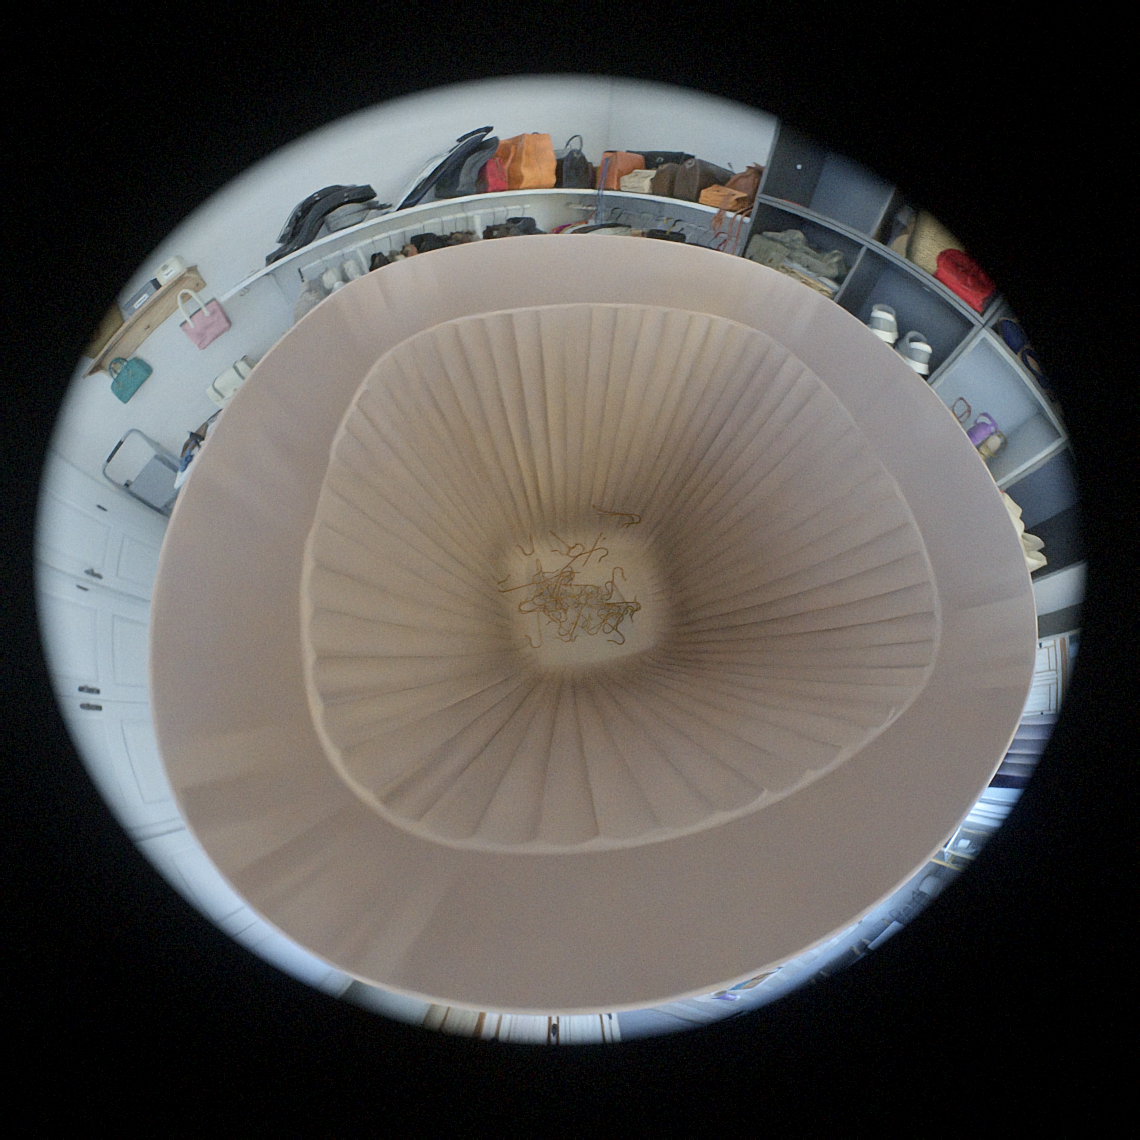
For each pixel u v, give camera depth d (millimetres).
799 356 97
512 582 320
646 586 329
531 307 106
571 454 213
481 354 124
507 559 319
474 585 209
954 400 371
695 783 57
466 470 190
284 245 380
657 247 77
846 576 101
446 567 163
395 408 110
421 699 96
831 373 86
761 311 96
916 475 62
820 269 355
